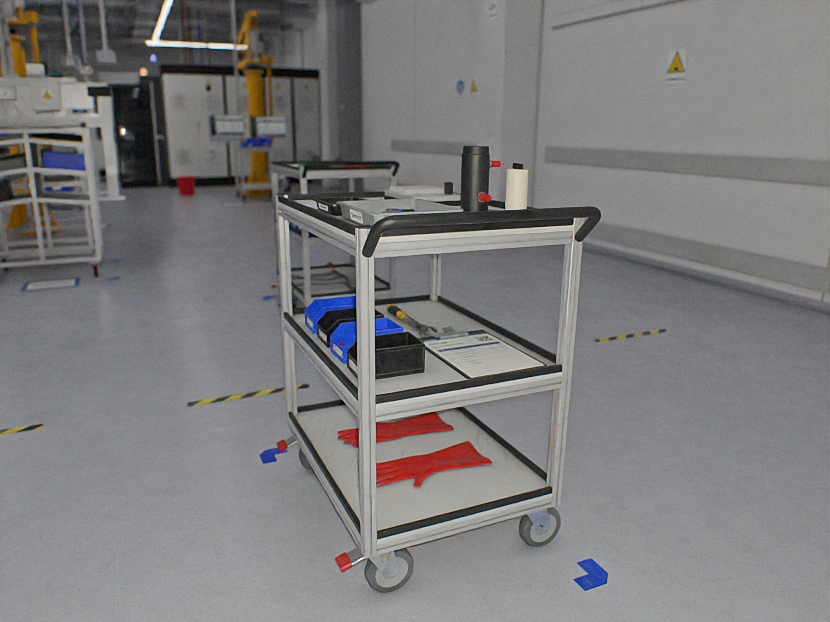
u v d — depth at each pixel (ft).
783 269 14.149
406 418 6.793
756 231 14.754
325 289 12.299
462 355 5.393
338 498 5.268
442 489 5.441
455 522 5.022
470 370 5.054
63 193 16.868
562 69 20.587
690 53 15.889
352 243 4.228
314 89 43.933
